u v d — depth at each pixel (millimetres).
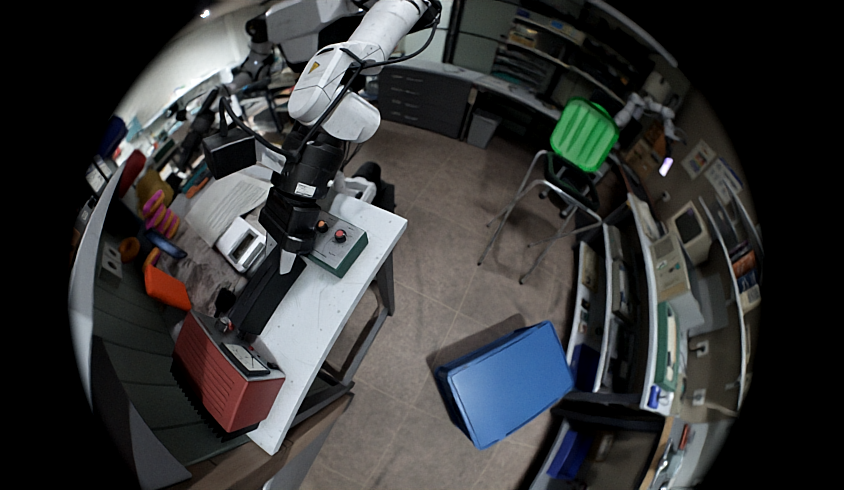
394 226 404
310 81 131
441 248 1323
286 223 233
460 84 1245
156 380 130
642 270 1092
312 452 604
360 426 906
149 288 165
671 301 429
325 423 561
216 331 220
